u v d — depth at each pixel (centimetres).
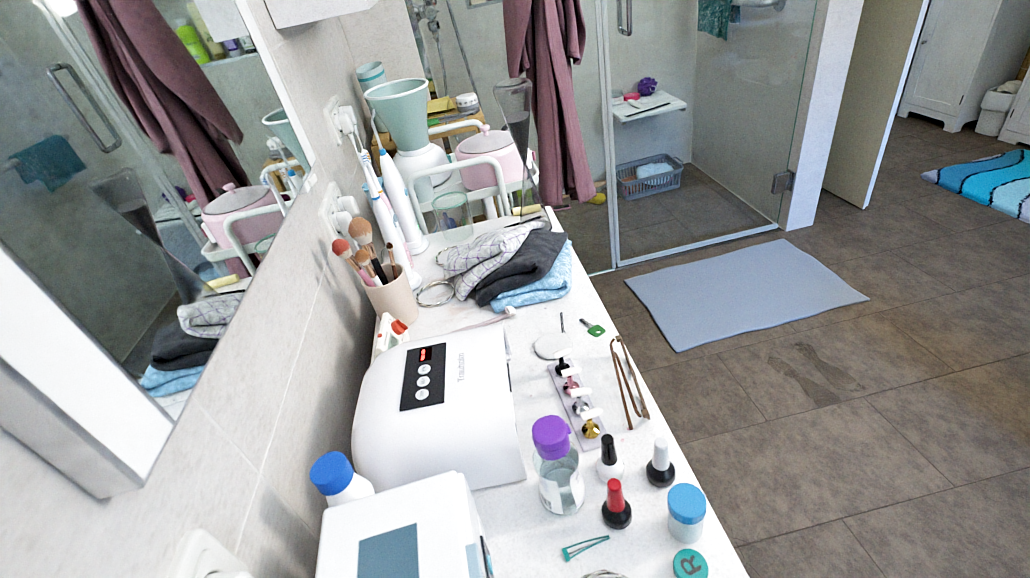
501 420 50.5
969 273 172.7
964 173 222.4
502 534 49.1
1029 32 235.0
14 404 23.9
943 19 251.3
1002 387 134.5
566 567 45.5
